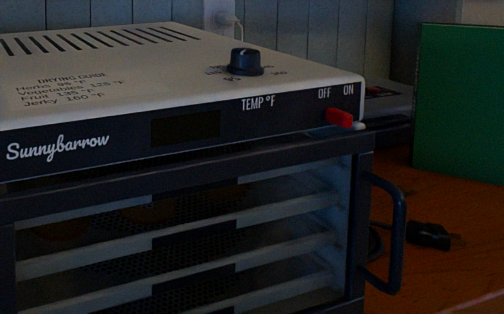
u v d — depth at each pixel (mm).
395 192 333
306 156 339
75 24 725
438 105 626
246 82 350
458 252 469
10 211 271
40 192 277
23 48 495
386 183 340
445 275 437
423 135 639
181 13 783
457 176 623
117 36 557
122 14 748
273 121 338
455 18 826
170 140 312
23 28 699
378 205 558
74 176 358
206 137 321
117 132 299
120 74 380
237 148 403
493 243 483
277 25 850
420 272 442
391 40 945
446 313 394
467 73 605
